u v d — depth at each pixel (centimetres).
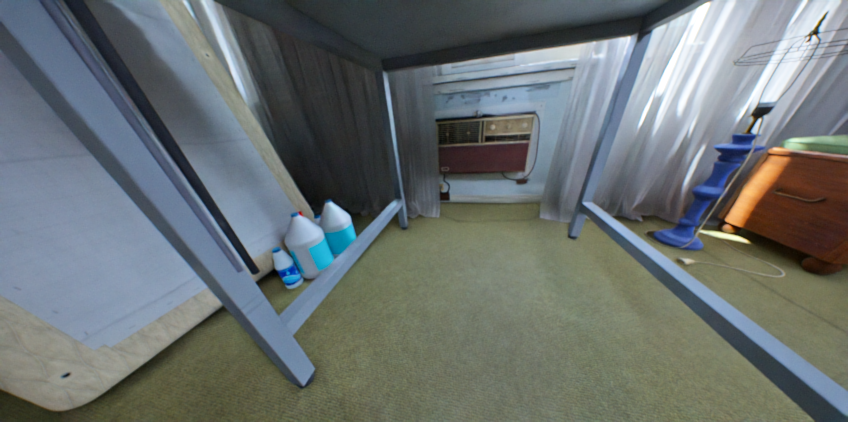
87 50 8.5
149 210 26.0
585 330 59.2
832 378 45.4
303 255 81.3
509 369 51.6
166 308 60.7
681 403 43.4
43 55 18.4
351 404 47.4
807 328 55.3
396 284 81.7
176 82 71.0
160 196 25.7
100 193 53.9
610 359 52.0
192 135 72.6
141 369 58.3
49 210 47.4
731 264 78.5
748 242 89.5
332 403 47.8
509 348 56.2
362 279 85.8
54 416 49.5
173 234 27.6
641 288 71.3
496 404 45.5
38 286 44.8
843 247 65.0
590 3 51.4
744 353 35.8
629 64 66.6
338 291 80.5
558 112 116.7
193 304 66.0
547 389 47.3
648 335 56.7
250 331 39.3
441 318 66.2
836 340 52.2
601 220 76.9
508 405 45.2
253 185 88.5
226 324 70.2
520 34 67.8
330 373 53.7
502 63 112.1
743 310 61.3
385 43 66.4
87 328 49.1
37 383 43.1
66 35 8.1
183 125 70.9
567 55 110.7
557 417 42.9
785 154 76.7
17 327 42.2
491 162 129.6
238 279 34.7
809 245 71.3
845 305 60.4
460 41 69.8
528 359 53.3
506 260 90.3
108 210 54.6
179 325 62.5
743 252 84.0
